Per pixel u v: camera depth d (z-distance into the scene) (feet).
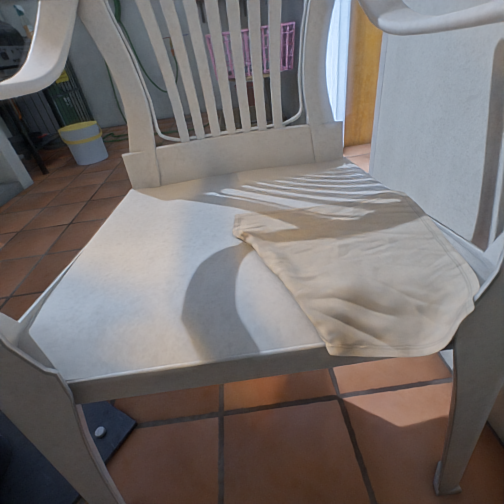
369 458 1.726
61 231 4.566
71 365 0.952
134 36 9.342
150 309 1.058
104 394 0.977
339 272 1.046
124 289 1.160
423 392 1.983
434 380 2.042
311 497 1.618
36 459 1.919
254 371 0.968
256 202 1.636
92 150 7.176
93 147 7.163
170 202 1.755
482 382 1.014
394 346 0.902
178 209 1.677
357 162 5.276
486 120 1.485
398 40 2.126
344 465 1.714
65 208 5.269
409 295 0.968
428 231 1.155
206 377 0.967
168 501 1.685
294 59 5.423
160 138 8.476
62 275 1.214
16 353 0.784
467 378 0.994
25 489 1.793
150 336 0.982
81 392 0.960
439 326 0.901
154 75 9.982
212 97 1.771
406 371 2.113
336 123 1.794
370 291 0.983
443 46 1.702
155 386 0.974
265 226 1.418
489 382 1.017
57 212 5.171
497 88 1.400
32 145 6.725
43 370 0.831
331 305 0.949
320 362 0.969
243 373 0.970
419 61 1.930
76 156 7.206
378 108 2.568
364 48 5.048
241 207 1.612
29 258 4.035
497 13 0.722
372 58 5.142
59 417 0.942
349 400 2.002
